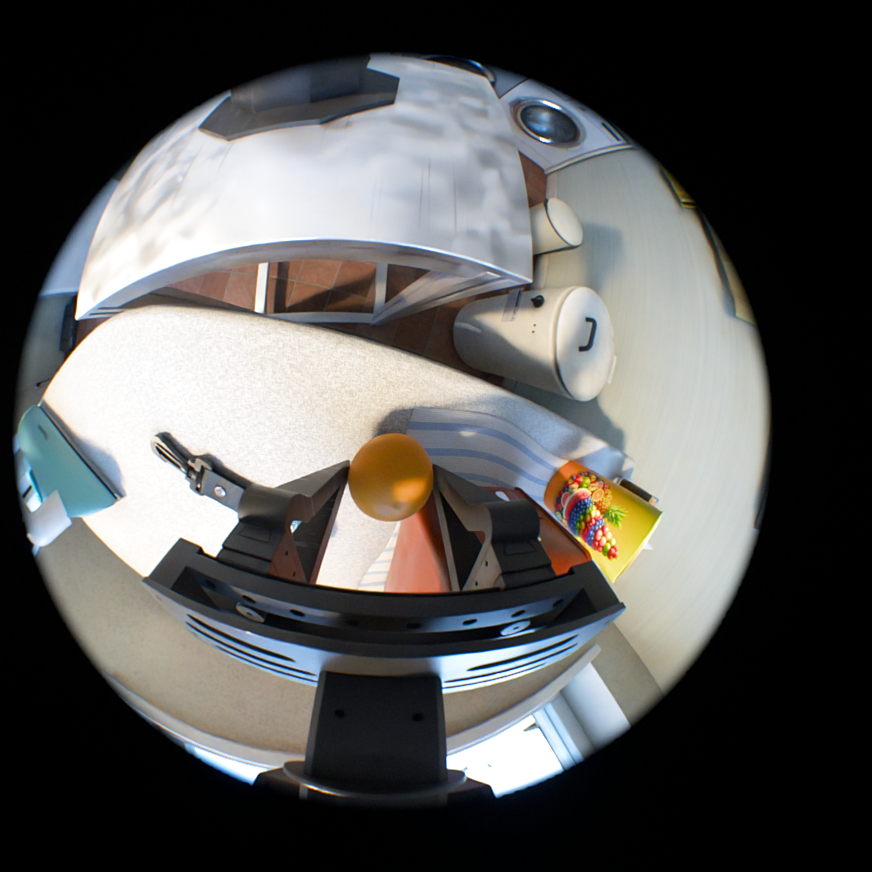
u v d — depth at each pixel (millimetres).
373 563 200
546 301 470
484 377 1128
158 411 111
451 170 104
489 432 173
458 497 98
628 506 126
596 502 155
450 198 116
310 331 125
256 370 123
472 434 171
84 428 83
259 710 111
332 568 194
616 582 386
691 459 255
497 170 104
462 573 90
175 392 112
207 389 118
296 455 148
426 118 69
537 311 496
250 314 116
